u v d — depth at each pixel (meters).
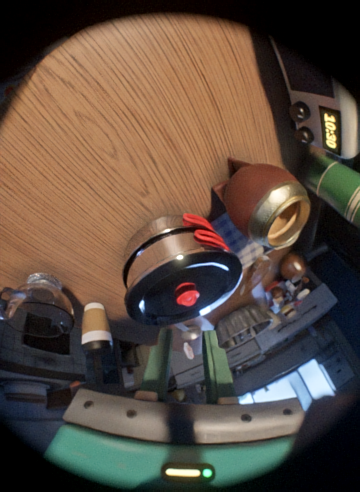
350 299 1.881
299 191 0.168
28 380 0.832
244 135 0.224
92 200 0.231
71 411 0.060
